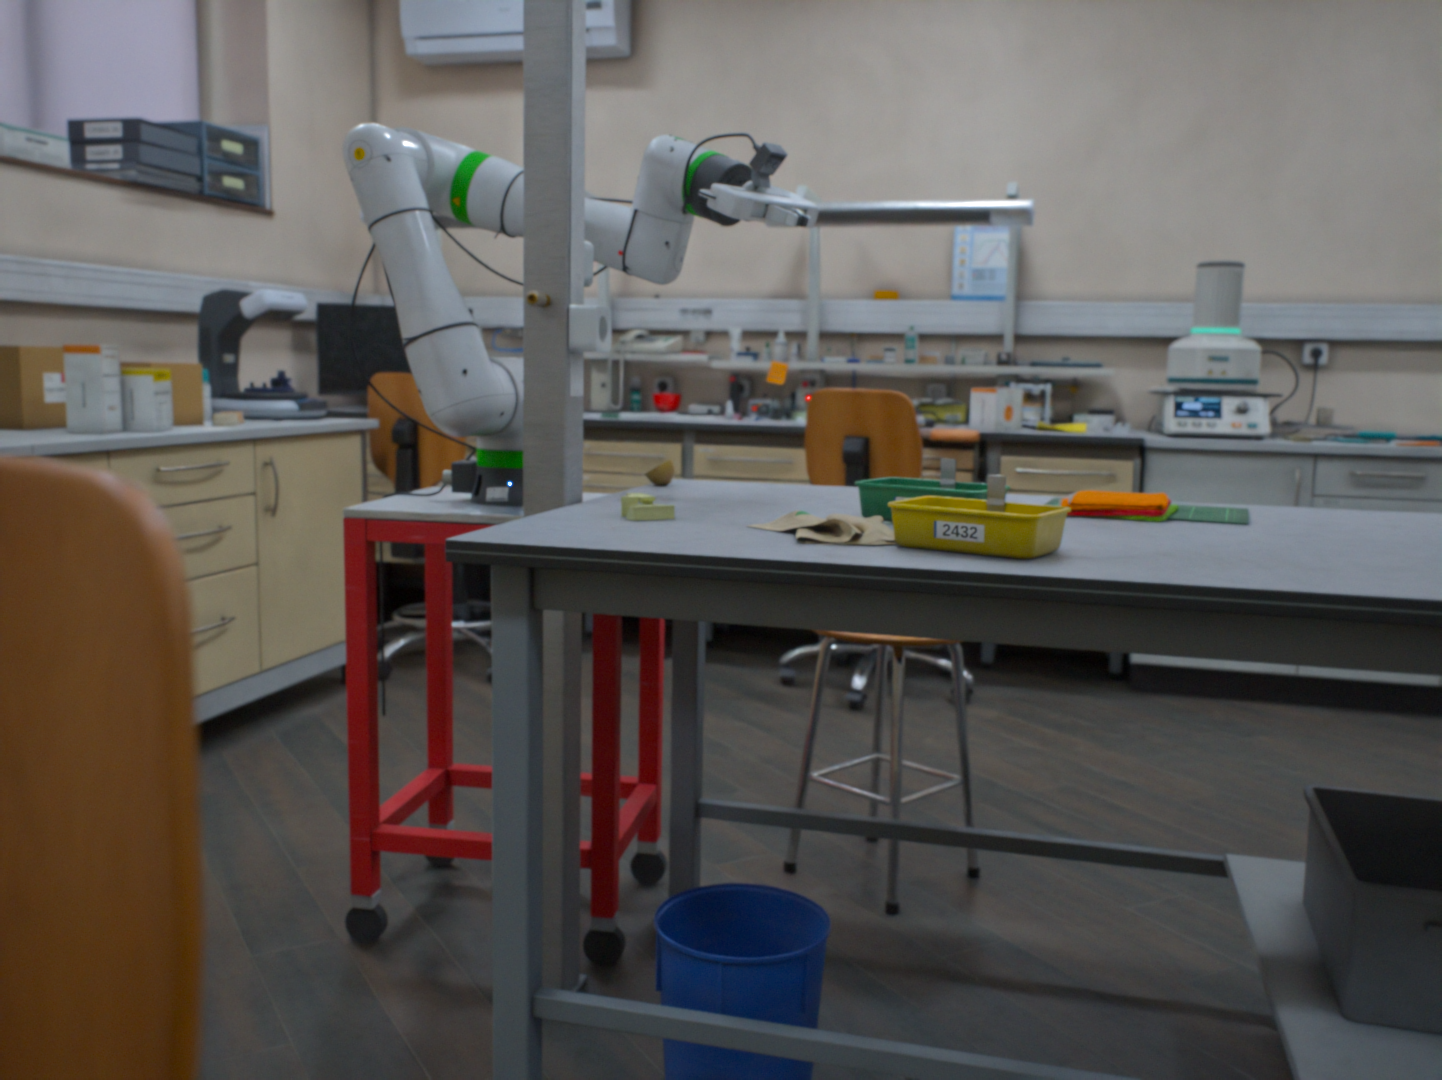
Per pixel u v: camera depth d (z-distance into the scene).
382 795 3.004
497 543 1.513
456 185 2.178
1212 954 2.272
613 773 2.118
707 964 1.642
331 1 4.772
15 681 0.514
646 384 4.951
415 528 2.118
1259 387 4.386
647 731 2.470
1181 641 1.376
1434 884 1.878
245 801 2.944
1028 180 4.493
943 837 2.263
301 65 4.612
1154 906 2.472
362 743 2.184
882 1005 2.065
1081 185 4.450
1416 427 4.277
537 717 1.604
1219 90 4.298
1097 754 3.447
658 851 2.523
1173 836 2.848
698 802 2.376
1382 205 4.217
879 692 2.686
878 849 2.734
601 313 1.901
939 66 4.520
